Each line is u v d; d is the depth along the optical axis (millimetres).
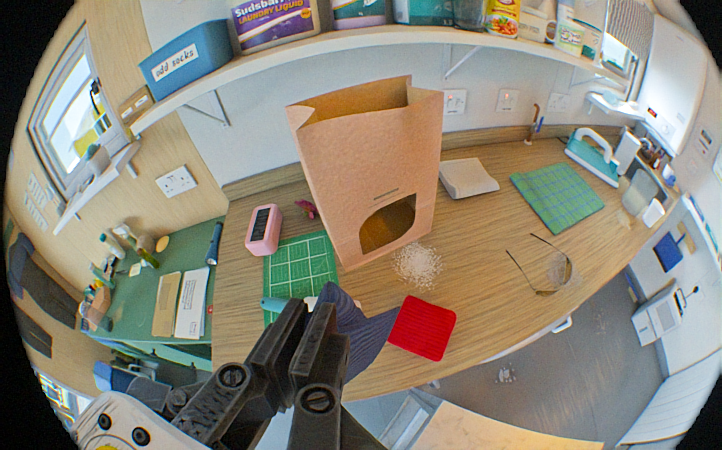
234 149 561
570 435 615
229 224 609
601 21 346
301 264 511
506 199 591
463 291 447
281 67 439
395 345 393
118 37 158
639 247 427
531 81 590
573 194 574
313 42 264
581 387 802
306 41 289
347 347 82
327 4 349
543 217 530
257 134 553
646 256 948
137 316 467
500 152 726
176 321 469
